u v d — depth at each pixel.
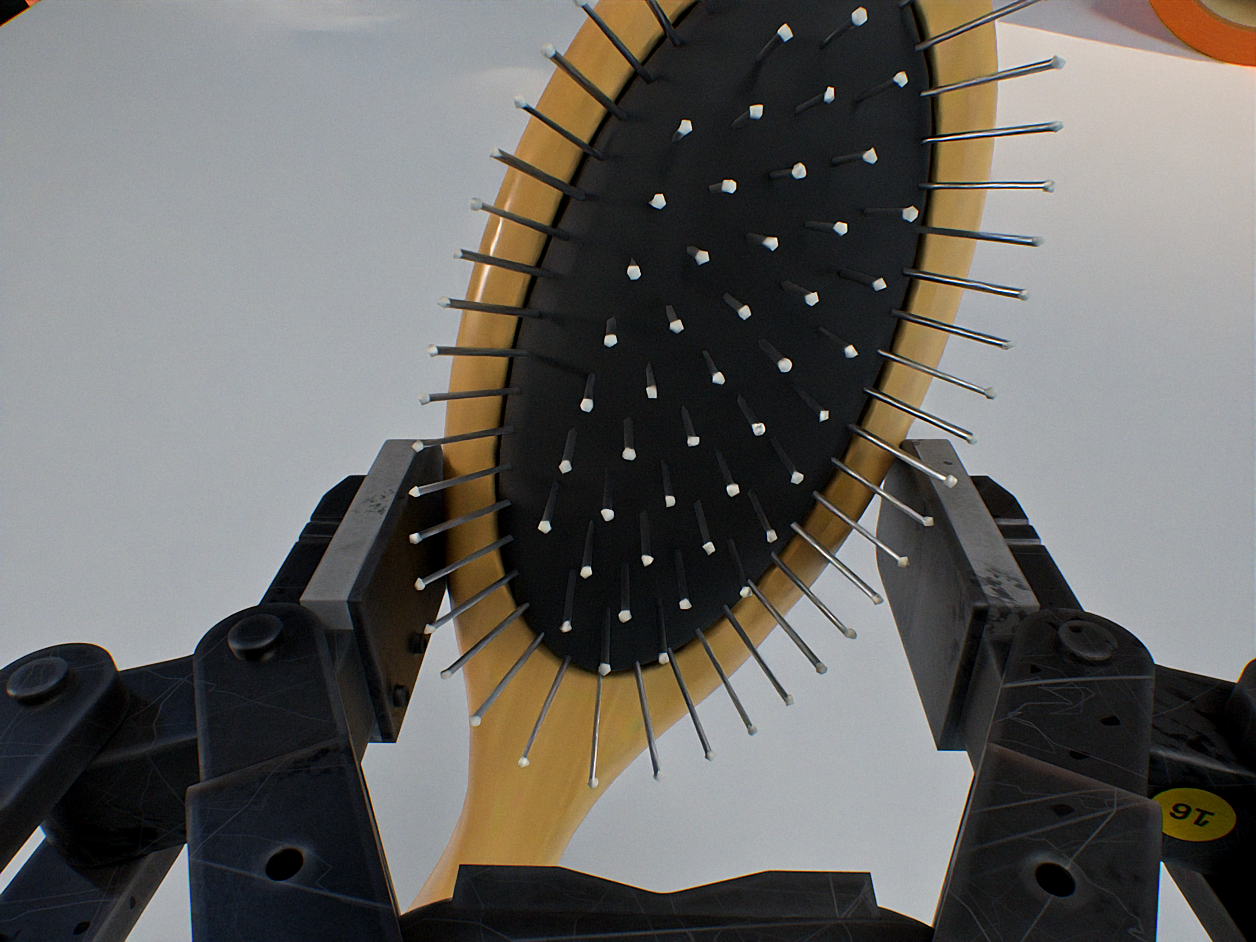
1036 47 0.527
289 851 0.060
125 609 0.380
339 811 0.062
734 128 0.099
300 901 0.056
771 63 0.098
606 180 0.102
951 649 0.095
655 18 0.099
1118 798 0.062
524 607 0.118
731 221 0.103
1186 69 0.500
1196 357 0.390
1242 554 0.337
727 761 0.316
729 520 0.114
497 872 0.065
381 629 0.097
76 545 0.402
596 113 0.102
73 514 0.413
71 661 0.083
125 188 0.552
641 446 0.111
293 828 0.061
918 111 0.100
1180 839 0.081
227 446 0.425
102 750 0.080
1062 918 0.054
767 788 0.310
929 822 0.297
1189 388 0.381
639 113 0.100
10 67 0.657
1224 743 0.078
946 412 0.389
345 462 0.411
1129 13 0.535
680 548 0.116
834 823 0.301
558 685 0.118
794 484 0.113
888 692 0.323
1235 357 0.387
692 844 0.302
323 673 0.081
